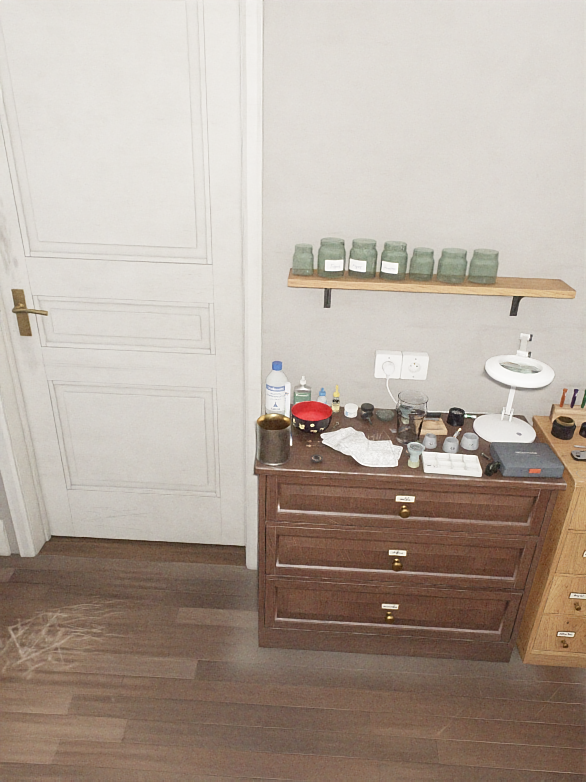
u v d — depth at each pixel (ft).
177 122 5.682
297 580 6.091
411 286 5.494
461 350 6.202
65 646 6.532
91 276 6.402
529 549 5.762
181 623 6.856
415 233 5.680
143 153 5.824
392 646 6.479
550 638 6.282
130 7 5.276
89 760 5.437
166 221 6.113
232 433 7.219
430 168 5.410
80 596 7.181
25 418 7.214
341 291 5.976
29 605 7.034
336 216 5.644
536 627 6.216
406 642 6.441
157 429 7.268
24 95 5.642
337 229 5.699
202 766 5.415
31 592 7.214
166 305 6.519
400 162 5.399
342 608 6.250
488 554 5.830
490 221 5.596
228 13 5.243
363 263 5.485
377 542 5.848
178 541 8.044
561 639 6.281
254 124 5.267
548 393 6.379
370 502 5.605
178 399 7.062
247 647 6.586
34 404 7.169
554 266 5.759
